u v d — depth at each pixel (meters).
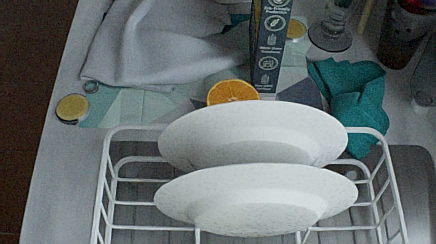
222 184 0.385
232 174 0.374
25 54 1.958
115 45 0.706
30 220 0.551
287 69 0.714
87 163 0.604
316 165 0.510
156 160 0.584
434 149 0.638
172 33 0.697
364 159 0.621
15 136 1.705
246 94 0.640
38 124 1.742
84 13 0.776
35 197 0.571
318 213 0.422
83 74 0.671
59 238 0.540
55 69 1.911
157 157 0.585
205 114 0.417
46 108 1.789
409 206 0.580
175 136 0.452
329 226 0.562
